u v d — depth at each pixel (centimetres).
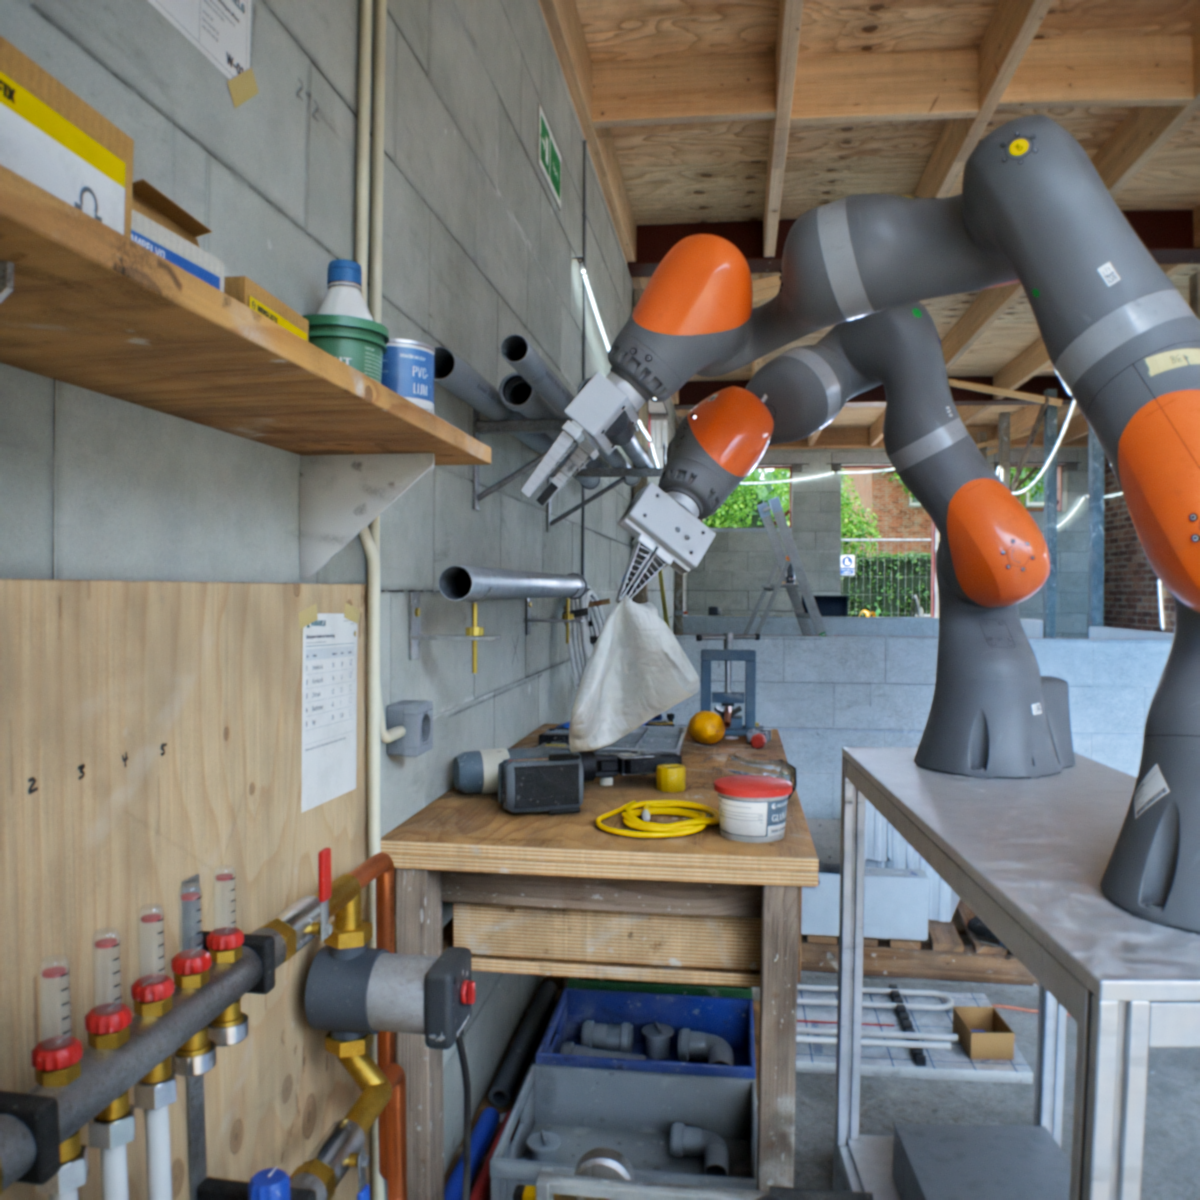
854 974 182.4
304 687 102.4
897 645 417.2
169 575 80.7
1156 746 90.1
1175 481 83.5
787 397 149.6
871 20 272.0
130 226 51.3
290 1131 98.4
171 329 53.3
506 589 151.4
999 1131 167.1
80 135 46.6
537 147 229.0
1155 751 90.2
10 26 60.6
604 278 349.5
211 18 84.9
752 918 131.2
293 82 101.6
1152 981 72.5
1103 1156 72.8
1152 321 90.0
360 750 118.1
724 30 278.7
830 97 291.6
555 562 257.3
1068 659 407.5
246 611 90.0
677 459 140.4
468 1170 102.2
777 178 337.0
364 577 124.2
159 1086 65.0
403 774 139.3
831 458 970.7
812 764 422.7
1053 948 82.0
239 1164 87.8
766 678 425.0
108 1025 59.9
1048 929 84.4
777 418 151.7
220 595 85.4
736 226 428.0
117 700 70.7
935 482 158.9
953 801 137.1
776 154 318.0
